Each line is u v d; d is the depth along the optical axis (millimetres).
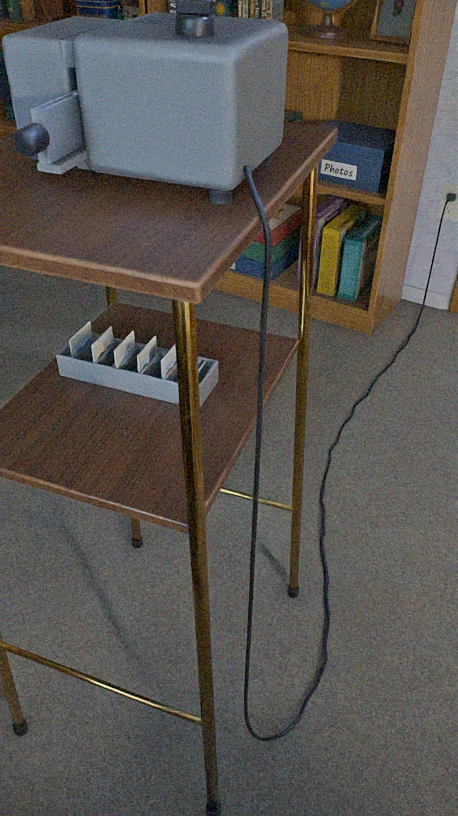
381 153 1803
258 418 685
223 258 502
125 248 511
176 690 1174
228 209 574
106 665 1210
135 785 1049
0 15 2231
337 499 1542
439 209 2065
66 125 564
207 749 894
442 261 2155
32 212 565
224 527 1472
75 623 1278
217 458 744
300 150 703
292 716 1138
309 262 860
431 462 1643
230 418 800
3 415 801
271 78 586
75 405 817
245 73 524
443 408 1814
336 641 1252
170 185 618
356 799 1036
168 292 480
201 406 818
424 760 1083
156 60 520
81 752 1089
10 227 540
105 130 571
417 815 1019
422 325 2156
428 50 1667
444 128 1936
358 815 1018
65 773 1063
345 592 1339
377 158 1816
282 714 1141
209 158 552
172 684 1182
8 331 2109
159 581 1357
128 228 540
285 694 1169
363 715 1141
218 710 1146
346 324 2134
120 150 577
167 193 602
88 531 1460
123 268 485
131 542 1437
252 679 1191
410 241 2146
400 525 1481
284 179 633
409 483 1585
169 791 1043
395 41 1704
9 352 2014
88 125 574
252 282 2220
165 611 1301
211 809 999
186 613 1298
